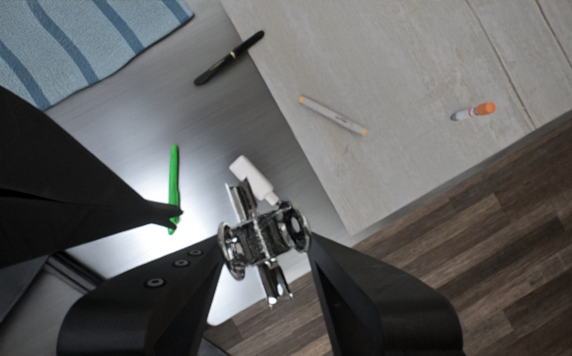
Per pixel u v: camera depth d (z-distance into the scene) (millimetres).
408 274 85
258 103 454
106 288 73
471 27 473
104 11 437
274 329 1353
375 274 85
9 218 61
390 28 465
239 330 1343
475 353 1410
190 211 447
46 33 432
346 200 460
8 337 431
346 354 93
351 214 461
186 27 448
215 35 450
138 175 443
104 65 435
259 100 454
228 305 450
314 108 445
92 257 438
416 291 74
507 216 1422
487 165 476
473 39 473
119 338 62
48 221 68
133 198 85
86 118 439
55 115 436
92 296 69
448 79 471
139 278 80
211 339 1336
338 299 110
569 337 1439
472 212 1411
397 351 65
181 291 82
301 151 458
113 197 80
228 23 452
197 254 102
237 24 451
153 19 440
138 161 443
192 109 448
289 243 136
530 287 1427
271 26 454
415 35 468
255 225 138
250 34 452
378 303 69
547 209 1434
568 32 483
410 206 468
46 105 429
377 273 86
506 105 476
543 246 1432
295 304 1359
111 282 76
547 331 1432
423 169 468
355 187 461
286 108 455
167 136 446
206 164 449
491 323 1415
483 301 1413
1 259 62
